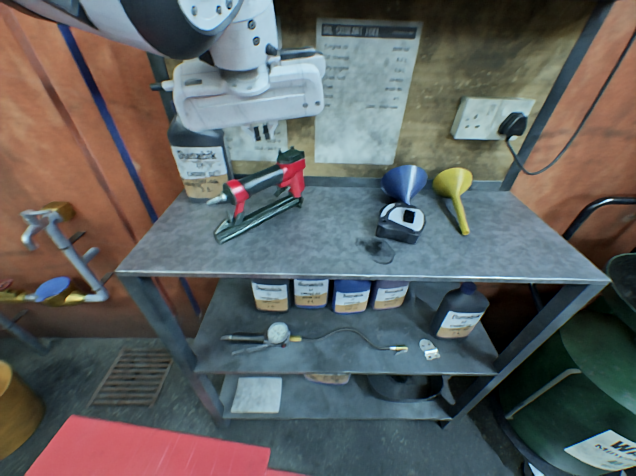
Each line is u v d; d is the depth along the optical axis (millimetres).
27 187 769
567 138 690
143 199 715
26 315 1162
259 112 370
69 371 1166
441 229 592
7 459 938
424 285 975
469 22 512
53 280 956
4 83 604
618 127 674
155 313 543
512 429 958
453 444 1006
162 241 529
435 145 663
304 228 578
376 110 609
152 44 176
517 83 578
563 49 541
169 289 1062
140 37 172
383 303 854
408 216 546
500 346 1322
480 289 1075
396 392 1026
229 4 195
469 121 591
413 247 540
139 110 639
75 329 1236
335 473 929
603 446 728
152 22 164
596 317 806
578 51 543
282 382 1044
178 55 192
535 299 894
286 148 664
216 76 320
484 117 586
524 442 929
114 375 1154
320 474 926
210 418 1043
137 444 408
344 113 613
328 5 495
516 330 1270
